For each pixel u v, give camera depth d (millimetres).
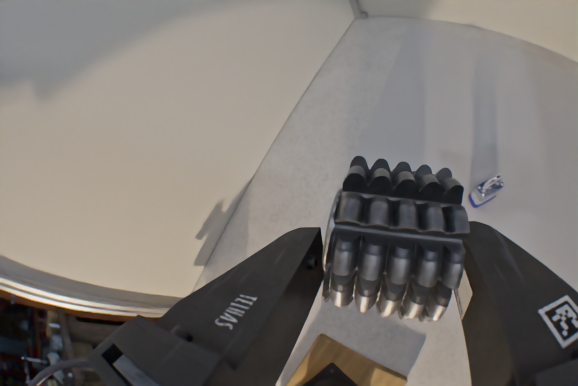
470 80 337
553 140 221
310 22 430
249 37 330
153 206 294
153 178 283
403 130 360
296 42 421
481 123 300
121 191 246
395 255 64
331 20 485
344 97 446
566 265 154
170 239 334
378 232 74
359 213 71
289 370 272
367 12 542
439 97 354
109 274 248
